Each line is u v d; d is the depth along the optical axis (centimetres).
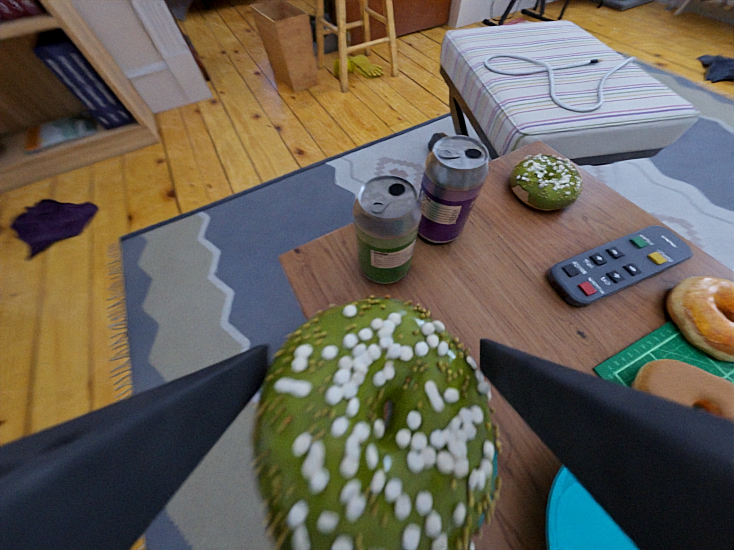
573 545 19.5
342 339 9.5
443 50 81.7
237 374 8.3
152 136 120.1
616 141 57.3
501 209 37.4
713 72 138.9
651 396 5.0
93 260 89.9
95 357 72.8
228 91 146.4
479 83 65.1
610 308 29.5
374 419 8.7
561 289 29.5
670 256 30.6
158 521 54.3
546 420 6.6
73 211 99.7
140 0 107.0
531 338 28.1
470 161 25.1
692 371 22.8
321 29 139.2
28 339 76.0
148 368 70.3
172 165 114.7
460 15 176.2
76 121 116.1
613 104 56.1
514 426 24.0
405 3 162.3
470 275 32.2
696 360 26.1
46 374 70.8
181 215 98.4
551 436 6.4
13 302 82.5
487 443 8.8
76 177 112.8
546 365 7.0
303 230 93.0
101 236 95.3
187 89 135.7
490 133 62.9
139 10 108.6
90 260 89.9
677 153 108.0
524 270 32.3
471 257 33.5
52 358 73.0
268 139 122.1
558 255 33.2
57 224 95.8
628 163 105.6
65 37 93.1
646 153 63.4
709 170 102.3
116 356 72.8
